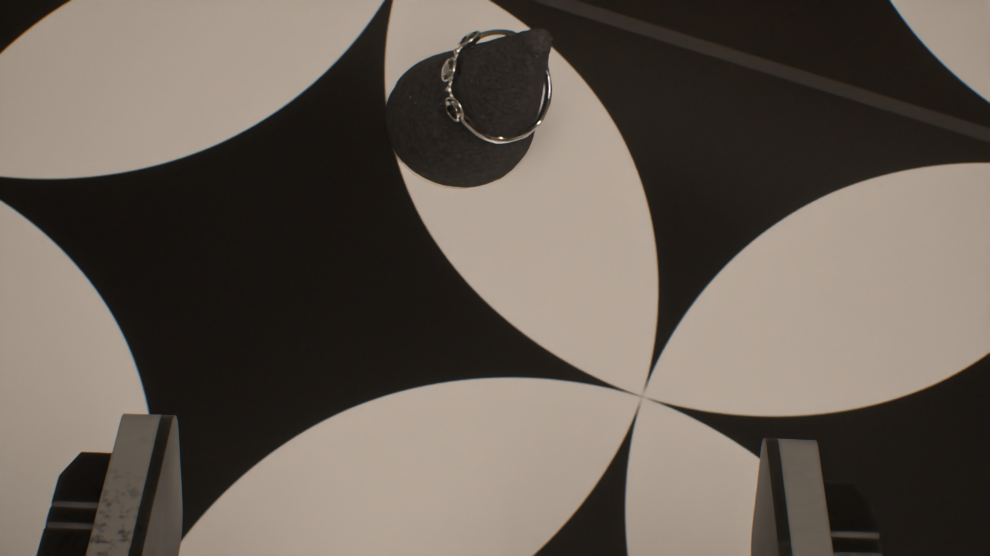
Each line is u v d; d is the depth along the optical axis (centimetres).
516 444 40.2
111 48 43.0
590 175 42.2
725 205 42.1
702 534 39.6
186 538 39.4
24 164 42.0
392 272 41.4
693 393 40.6
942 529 39.8
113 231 41.6
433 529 39.5
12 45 43.0
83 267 41.3
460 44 39.6
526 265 41.5
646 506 39.8
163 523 30.3
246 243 41.5
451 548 39.4
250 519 39.5
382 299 41.2
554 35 43.3
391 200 41.9
